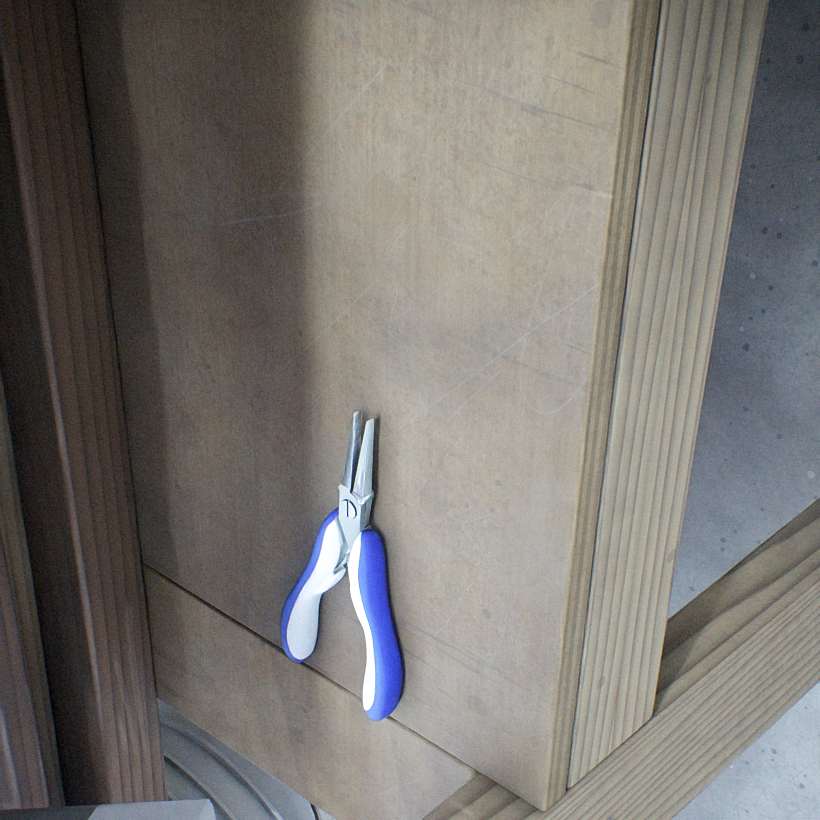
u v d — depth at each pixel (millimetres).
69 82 630
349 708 715
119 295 689
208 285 643
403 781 712
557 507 563
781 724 1094
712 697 741
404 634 661
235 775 1064
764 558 797
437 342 567
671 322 552
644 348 545
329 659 708
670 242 527
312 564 658
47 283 662
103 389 711
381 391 600
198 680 798
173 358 683
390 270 567
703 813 1190
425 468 603
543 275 519
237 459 685
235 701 782
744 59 513
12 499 748
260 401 655
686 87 493
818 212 897
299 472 659
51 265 660
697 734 747
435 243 545
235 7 560
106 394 714
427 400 584
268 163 585
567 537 567
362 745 722
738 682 759
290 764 773
